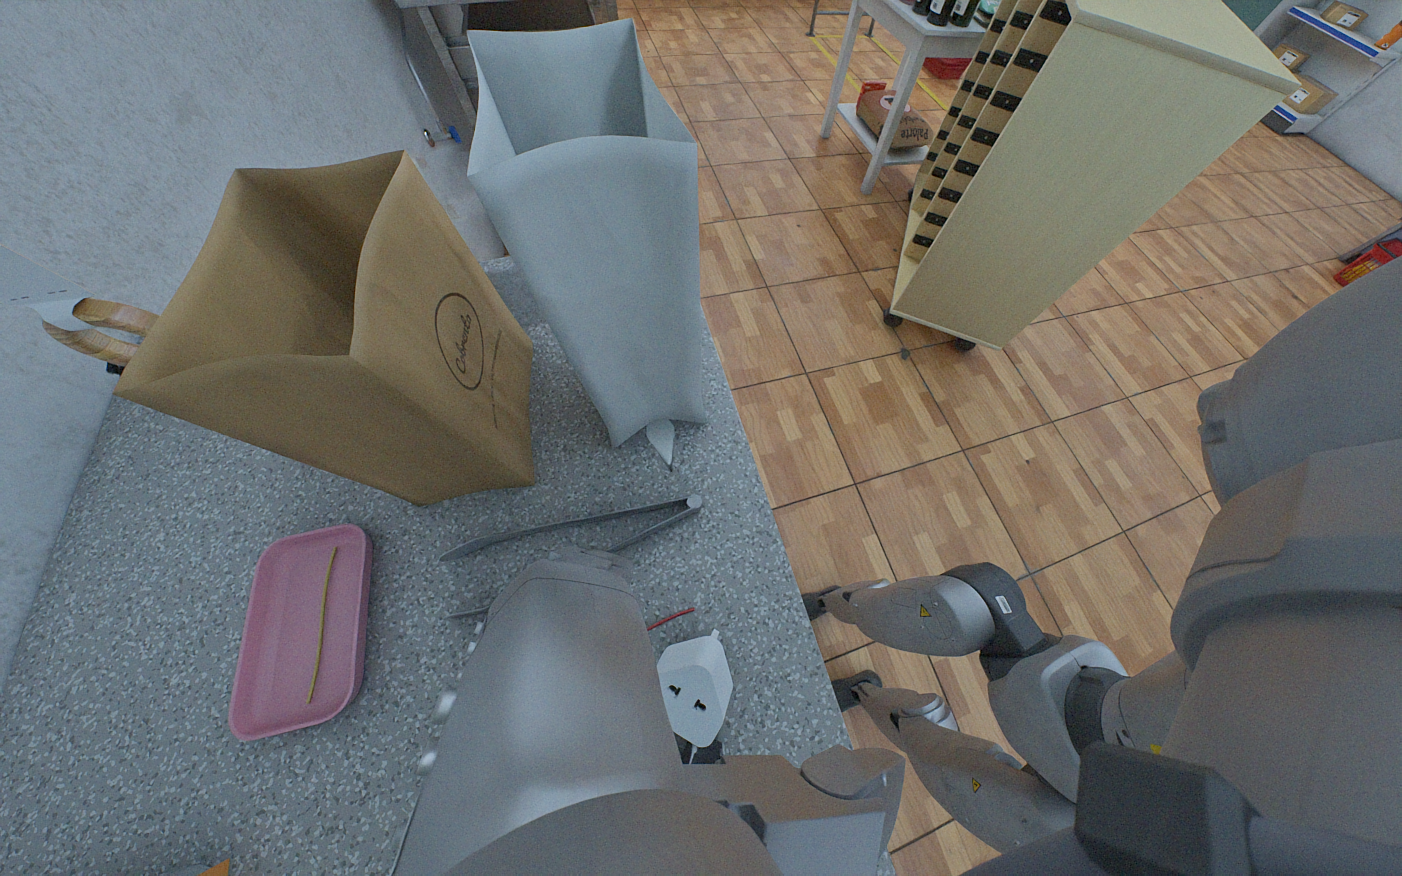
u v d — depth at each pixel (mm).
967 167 1170
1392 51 2415
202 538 248
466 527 269
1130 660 1046
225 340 154
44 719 197
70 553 235
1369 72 2565
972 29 1314
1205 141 707
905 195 1908
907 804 871
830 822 72
